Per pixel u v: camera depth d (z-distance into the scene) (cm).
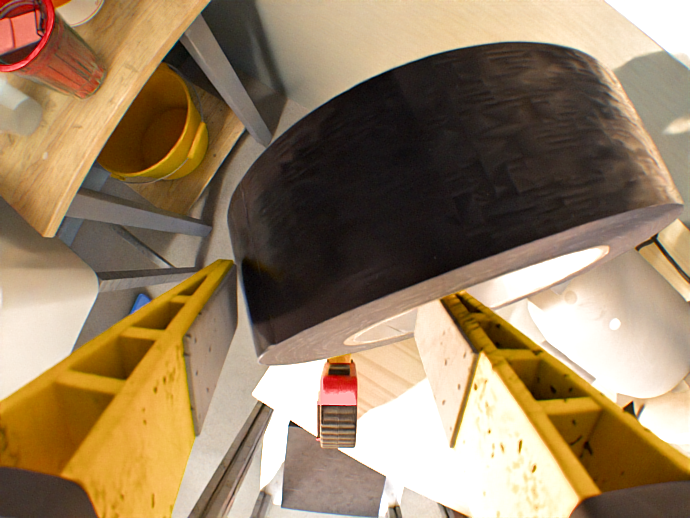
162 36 48.9
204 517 50.5
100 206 63.6
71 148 48.9
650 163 7.0
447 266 6.3
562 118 6.6
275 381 49.2
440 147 6.7
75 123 48.9
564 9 33.2
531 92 6.7
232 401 129.2
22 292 44.4
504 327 7.5
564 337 34.2
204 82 128.7
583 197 6.2
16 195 48.9
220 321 8.7
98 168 110.2
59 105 48.9
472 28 46.1
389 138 7.0
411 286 6.5
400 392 49.2
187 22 50.4
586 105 6.8
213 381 8.1
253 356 129.2
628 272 31.0
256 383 129.2
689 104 32.1
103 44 48.9
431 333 9.3
